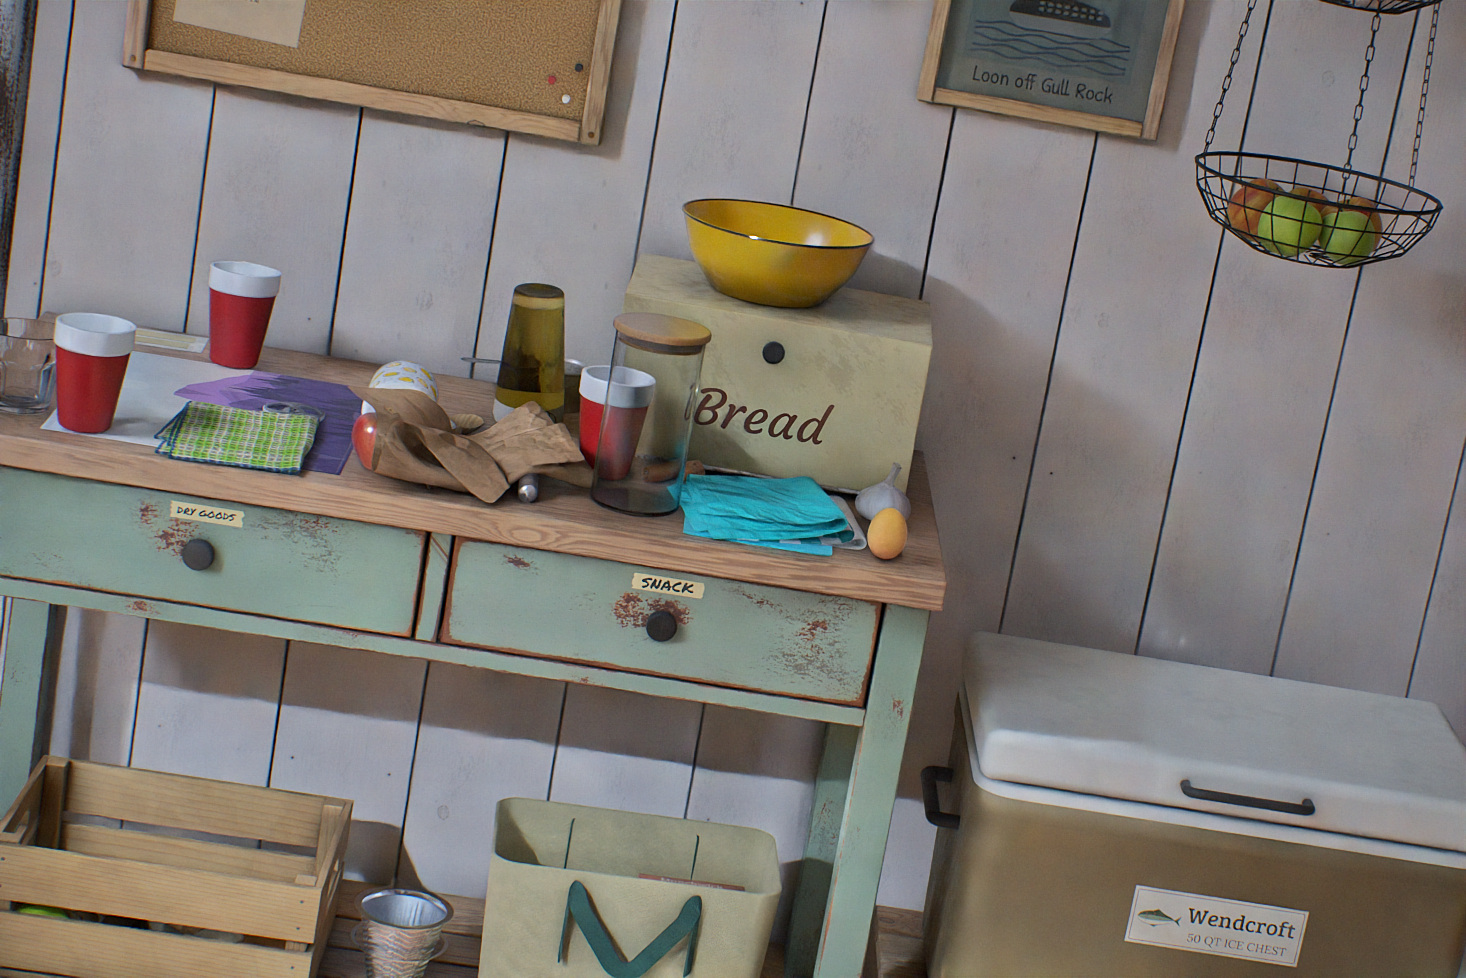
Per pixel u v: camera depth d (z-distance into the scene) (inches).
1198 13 147.92
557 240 149.93
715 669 133.68
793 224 147.99
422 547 131.99
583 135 147.77
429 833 157.48
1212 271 151.11
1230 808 136.87
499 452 135.76
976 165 149.51
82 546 131.60
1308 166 149.92
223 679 155.16
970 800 137.77
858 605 133.11
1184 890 137.87
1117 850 137.27
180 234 149.42
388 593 132.46
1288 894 138.02
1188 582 155.11
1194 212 150.35
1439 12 148.18
